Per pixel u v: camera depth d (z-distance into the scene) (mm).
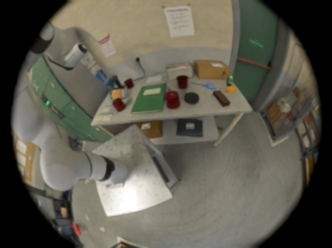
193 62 721
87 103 642
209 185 837
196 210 672
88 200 770
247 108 417
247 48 528
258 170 695
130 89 761
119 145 468
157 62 739
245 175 747
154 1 218
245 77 896
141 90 676
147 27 437
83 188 918
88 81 622
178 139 1035
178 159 1125
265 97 881
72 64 231
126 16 309
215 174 900
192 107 498
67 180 72
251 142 974
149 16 347
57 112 569
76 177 107
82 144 1588
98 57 590
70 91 426
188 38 521
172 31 475
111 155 437
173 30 466
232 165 897
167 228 553
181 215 663
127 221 623
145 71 820
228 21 278
